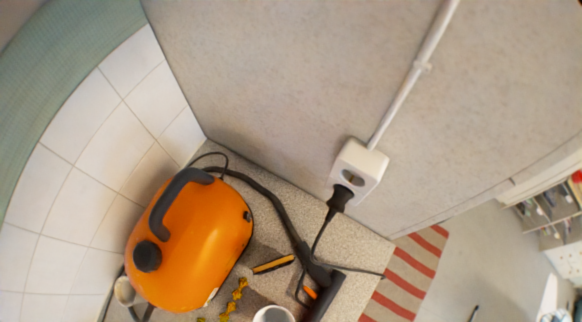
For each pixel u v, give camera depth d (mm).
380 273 522
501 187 188
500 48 79
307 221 556
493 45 82
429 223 365
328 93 248
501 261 1390
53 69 141
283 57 227
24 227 189
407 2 100
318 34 175
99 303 464
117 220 442
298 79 251
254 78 289
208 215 368
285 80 264
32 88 123
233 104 384
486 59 97
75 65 175
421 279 1365
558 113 70
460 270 1383
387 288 1356
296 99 289
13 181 150
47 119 178
